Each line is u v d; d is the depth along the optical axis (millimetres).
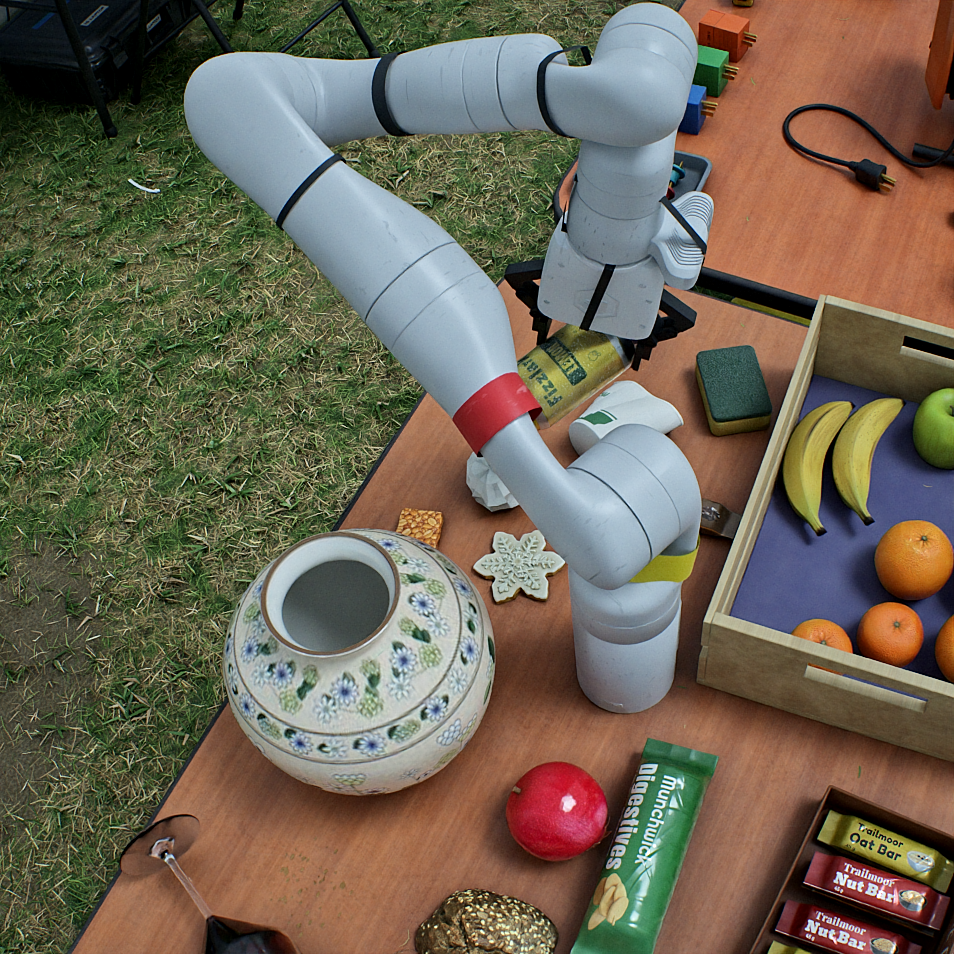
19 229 2726
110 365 2425
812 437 1181
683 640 1119
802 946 934
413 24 3033
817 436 1184
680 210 924
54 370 2436
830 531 1157
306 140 856
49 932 1732
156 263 2591
